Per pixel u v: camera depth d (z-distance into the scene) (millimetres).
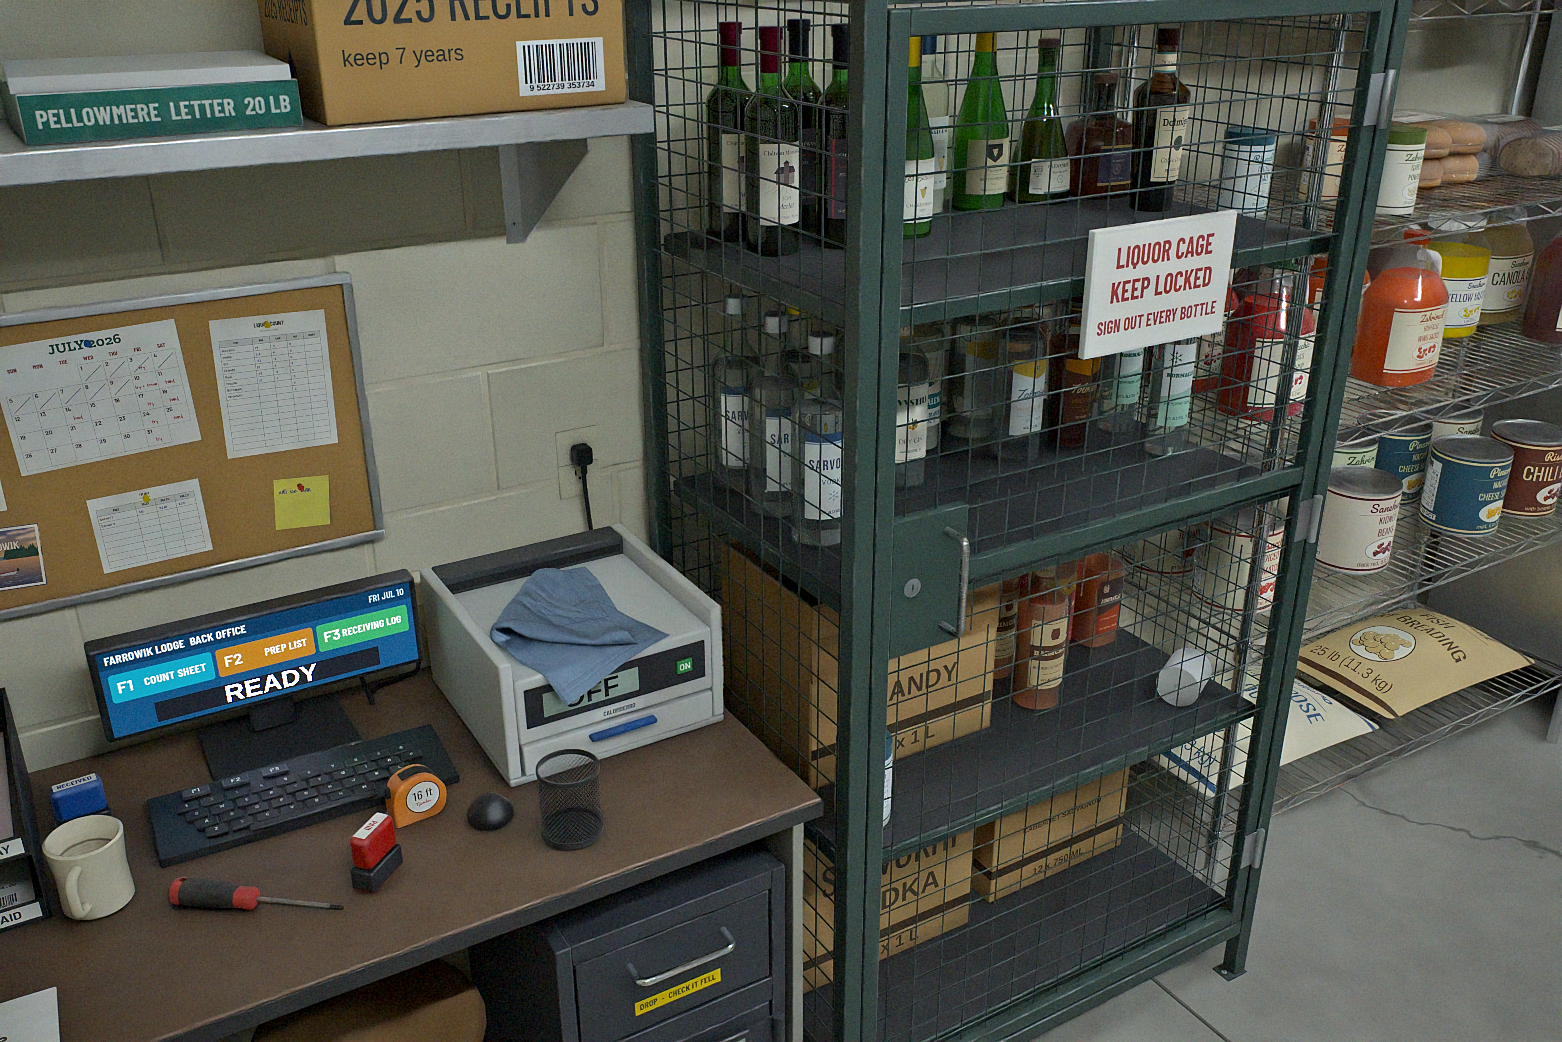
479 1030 1835
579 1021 1785
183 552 1891
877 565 1741
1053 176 2235
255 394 1867
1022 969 2371
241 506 1912
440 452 2052
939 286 1759
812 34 2093
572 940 1741
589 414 2160
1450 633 3193
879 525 1719
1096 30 2369
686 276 2164
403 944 1561
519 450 2119
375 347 1945
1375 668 3104
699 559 2376
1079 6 1598
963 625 1799
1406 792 3120
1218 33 2572
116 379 1769
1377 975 2580
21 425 1729
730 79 2085
